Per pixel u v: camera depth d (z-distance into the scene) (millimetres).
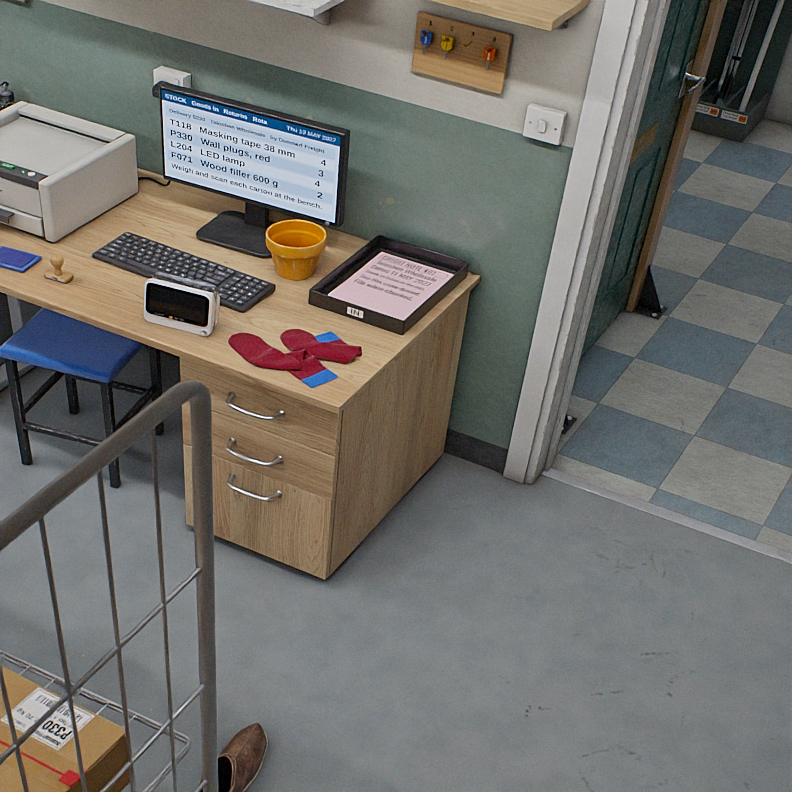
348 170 3368
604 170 3024
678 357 4339
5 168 3275
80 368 3345
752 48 5627
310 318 3180
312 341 3092
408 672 3214
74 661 3167
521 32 2903
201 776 2939
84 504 3594
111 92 3566
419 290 3291
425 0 2960
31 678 3118
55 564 3411
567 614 3403
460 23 2939
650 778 3021
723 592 3506
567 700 3182
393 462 3461
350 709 3114
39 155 3390
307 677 3180
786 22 5491
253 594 3379
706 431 4042
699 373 4277
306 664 3211
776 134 5702
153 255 3310
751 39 5604
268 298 3234
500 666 3250
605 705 3178
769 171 5426
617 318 4494
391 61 3102
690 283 4703
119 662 1659
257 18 3197
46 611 3284
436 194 3290
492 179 3185
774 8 5477
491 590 3450
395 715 3110
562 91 2949
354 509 3350
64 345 3410
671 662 3300
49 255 3314
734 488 3841
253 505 3332
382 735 3062
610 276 4155
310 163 3218
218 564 3453
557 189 3119
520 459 3730
